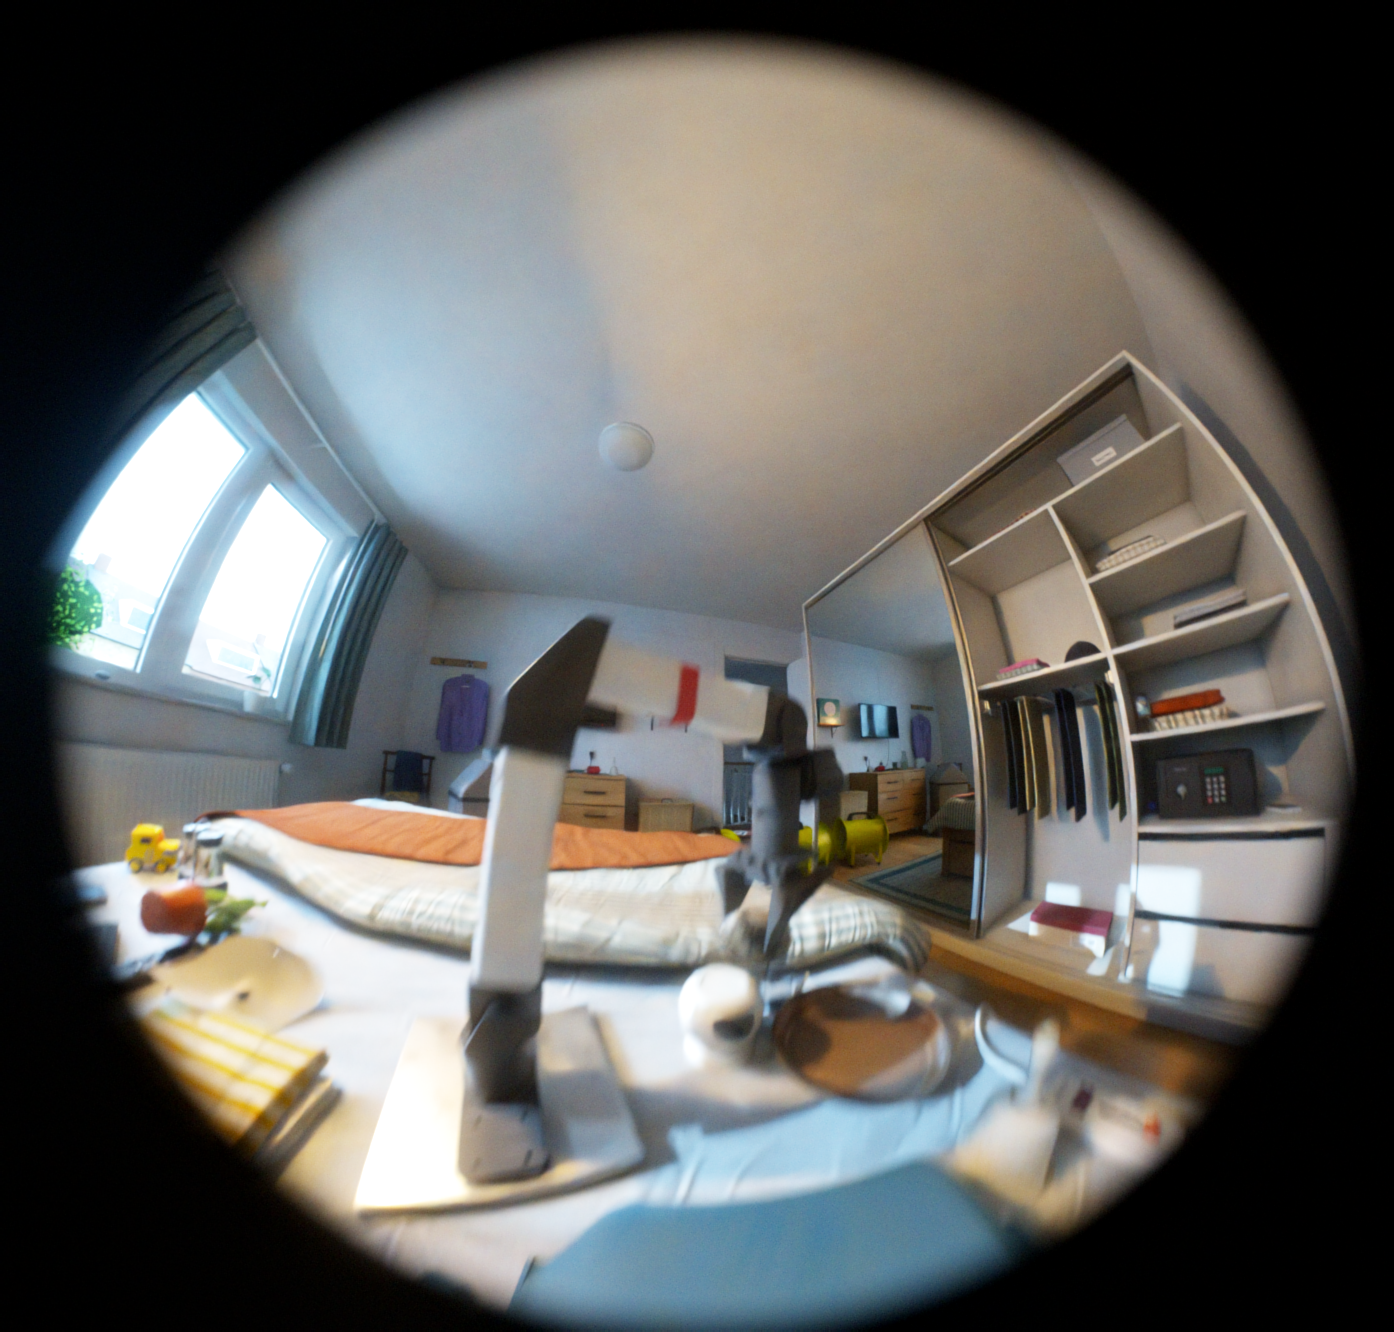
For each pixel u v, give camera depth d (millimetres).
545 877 211
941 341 666
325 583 1176
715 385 1031
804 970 388
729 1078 196
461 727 2273
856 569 1834
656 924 424
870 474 1424
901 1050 194
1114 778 639
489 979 158
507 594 2696
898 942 406
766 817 331
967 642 1146
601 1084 170
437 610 2434
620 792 2221
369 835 545
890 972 345
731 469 1504
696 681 306
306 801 1032
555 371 906
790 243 466
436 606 2436
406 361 661
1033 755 912
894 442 1193
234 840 246
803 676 3165
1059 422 595
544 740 214
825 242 444
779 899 272
